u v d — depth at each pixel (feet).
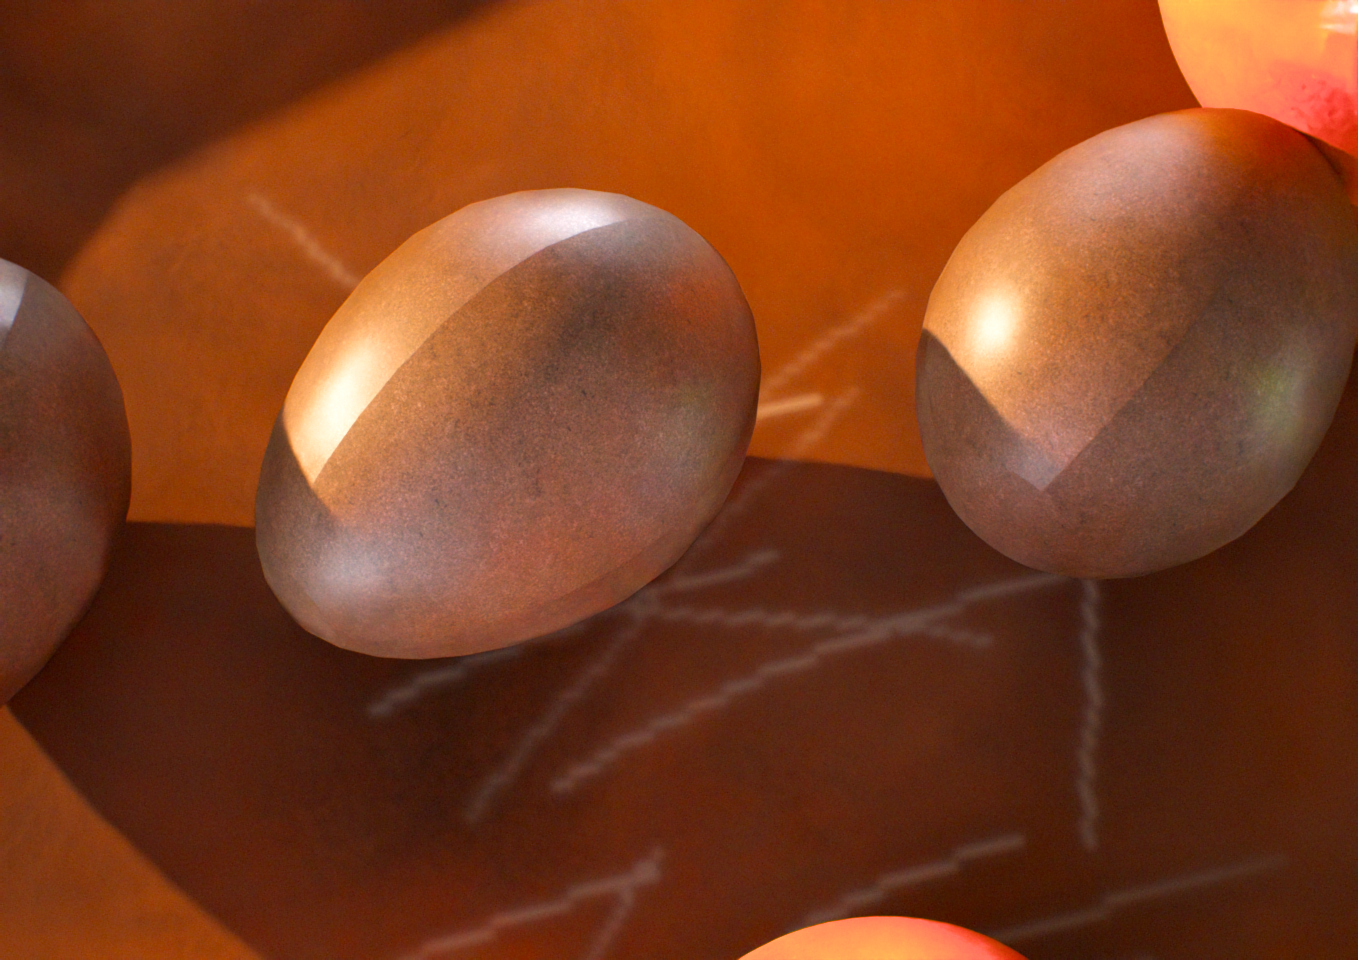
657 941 1.351
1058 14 1.556
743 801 1.379
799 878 1.365
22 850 1.360
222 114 1.518
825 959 1.121
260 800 1.373
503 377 1.249
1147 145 1.337
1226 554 1.435
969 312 1.319
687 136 1.520
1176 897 1.366
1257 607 1.425
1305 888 1.369
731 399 1.303
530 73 1.533
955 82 1.538
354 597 1.276
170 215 1.494
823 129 1.524
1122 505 1.295
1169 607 1.424
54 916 1.348
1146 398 1.277
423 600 1.273
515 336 1.254
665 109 1.527
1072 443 1.286
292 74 1.529
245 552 1.422
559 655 1.405
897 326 1.480
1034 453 1.294
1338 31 1.339
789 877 1.365
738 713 1.396
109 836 1.364
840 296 1.486
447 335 1.259
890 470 1.448
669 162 1.514
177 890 1.355
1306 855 1.376
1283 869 1.373
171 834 1.365
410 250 1.306
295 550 1.280
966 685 1.405
